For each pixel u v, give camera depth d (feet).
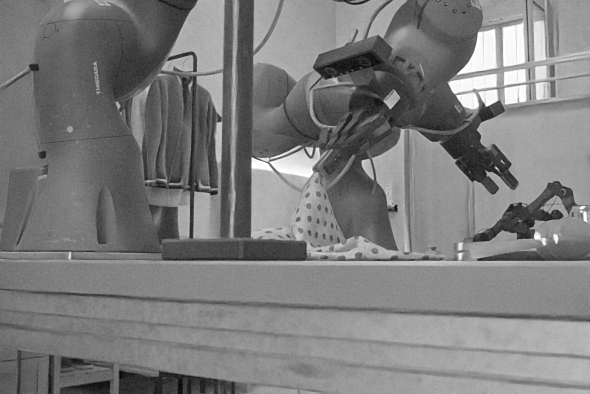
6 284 1.437
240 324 1.094
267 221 17.914
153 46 3.773
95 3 3.593
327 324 0.999
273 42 18.870
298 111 4.680
